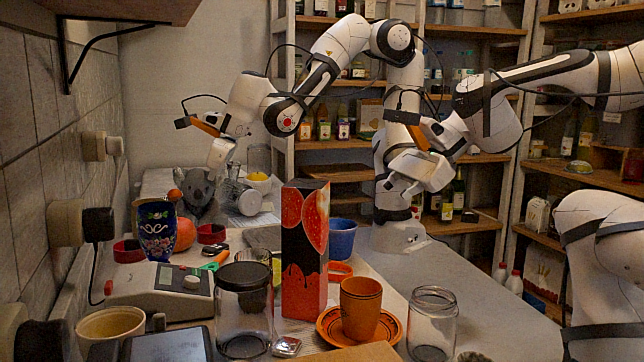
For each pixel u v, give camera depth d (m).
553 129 2.629
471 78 0.920
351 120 2.433
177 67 2.083
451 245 2.854
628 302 0.662
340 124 2.112
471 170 2.726
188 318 0.754
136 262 0.984
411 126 0.997
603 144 2.081
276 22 2.051
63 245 0.669
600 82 0.806
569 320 2.220
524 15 2.278
